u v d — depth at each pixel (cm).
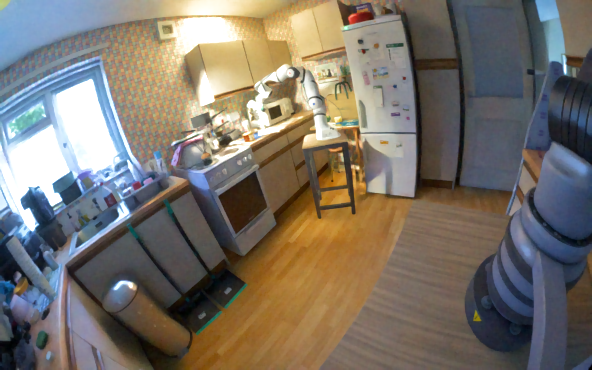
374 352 24.1
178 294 130.0
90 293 77.0
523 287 12.2
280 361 89.3
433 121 163.4
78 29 77.9
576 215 6.3
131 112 140.9
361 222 184.0
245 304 132.5
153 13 126.0
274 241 191.2
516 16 65.3
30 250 51.6
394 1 147.8
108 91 124.4
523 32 68.5
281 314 120.1
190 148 153.1
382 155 187.3
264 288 143.4
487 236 34.1
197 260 144.6
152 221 116.5
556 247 8.4
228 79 183.8
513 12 65.8
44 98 84.4
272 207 210.6
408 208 180.6
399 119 161.0
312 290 132.8
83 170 116.5
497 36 91.5
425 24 123.4
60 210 95.0
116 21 104.3
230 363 90.6
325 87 249.1
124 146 155.1
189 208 138.7
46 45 61.3
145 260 111.4
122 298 73.0
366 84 163.3
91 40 95.5
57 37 65.3
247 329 113.0
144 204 113.9
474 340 17.6
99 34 99.5
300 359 88.5
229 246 183.5
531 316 10.2
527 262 12.3
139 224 108.7
